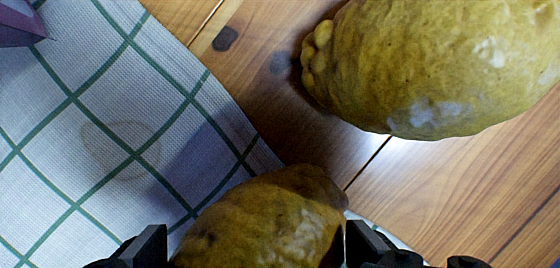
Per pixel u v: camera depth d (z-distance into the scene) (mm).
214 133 201
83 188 205
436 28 117
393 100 132
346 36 141
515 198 210
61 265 212
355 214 208
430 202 210
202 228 148
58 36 193
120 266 106
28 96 197
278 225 140
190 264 135
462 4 115
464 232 213
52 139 201
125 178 205
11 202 206
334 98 153
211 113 199
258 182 161
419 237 213
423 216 211
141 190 206
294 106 201
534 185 209
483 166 207
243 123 200
